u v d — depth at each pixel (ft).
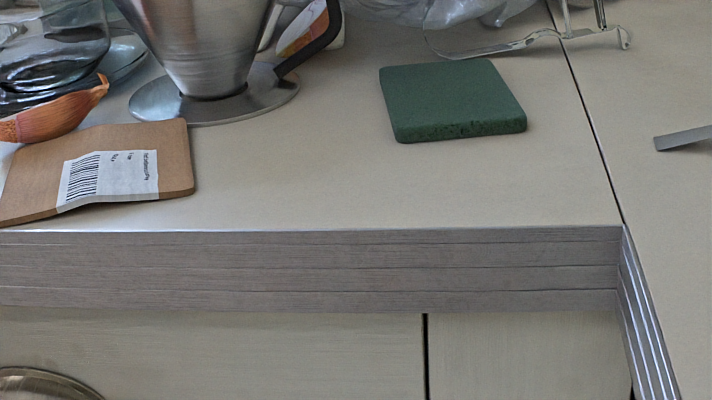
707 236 1.100
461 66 1.682
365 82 1.729
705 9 2.050
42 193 1.352
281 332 1.388
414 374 1.394
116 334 1.437
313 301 1.261
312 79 1.771
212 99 1.717
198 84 1.652
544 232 1.161
